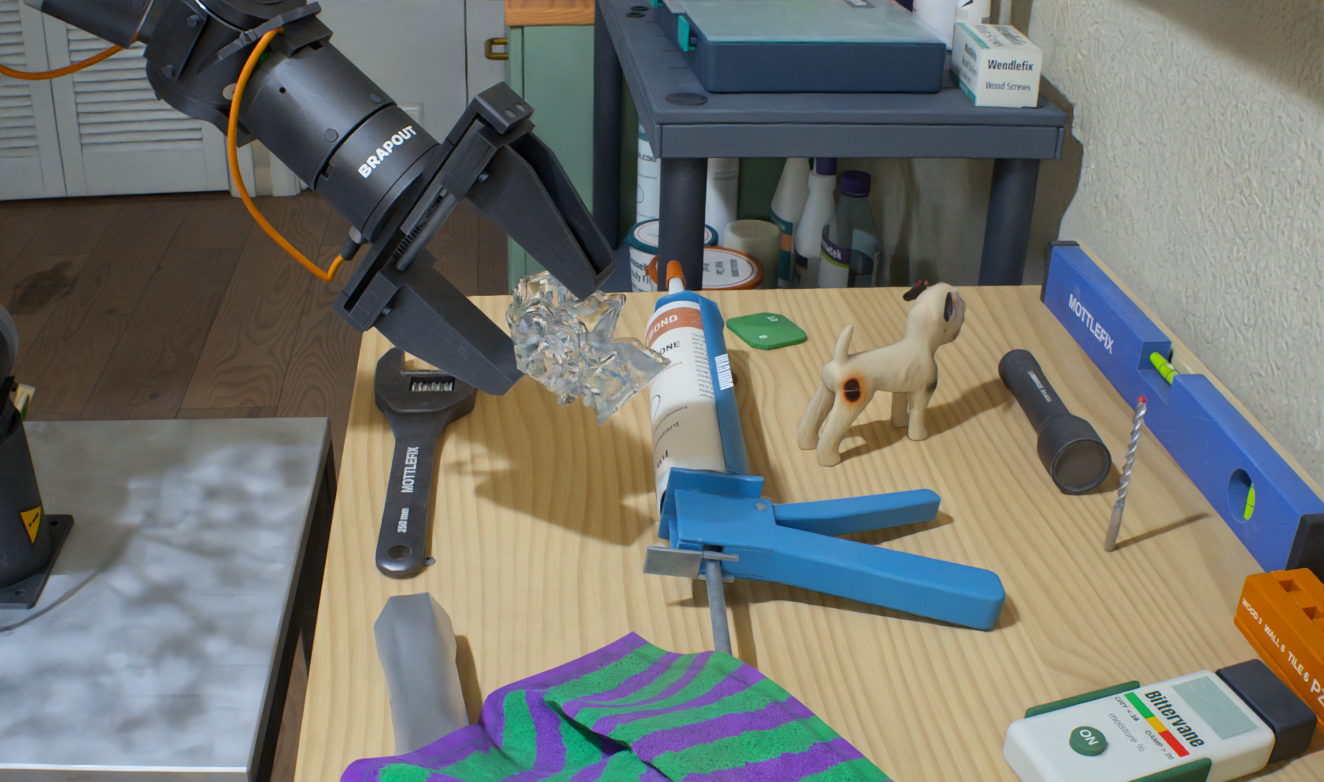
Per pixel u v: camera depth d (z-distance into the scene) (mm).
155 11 611
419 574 724
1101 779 559
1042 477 827
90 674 666
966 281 1430
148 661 678
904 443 860
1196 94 922
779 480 818
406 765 462
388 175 619
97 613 711
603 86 1776
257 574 749
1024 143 1087
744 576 698
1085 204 1122
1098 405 911
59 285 3038
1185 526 780
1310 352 795
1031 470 834
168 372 2673
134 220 3410
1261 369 853
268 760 667
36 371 2663
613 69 1766
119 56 3364
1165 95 968
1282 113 812
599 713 570
